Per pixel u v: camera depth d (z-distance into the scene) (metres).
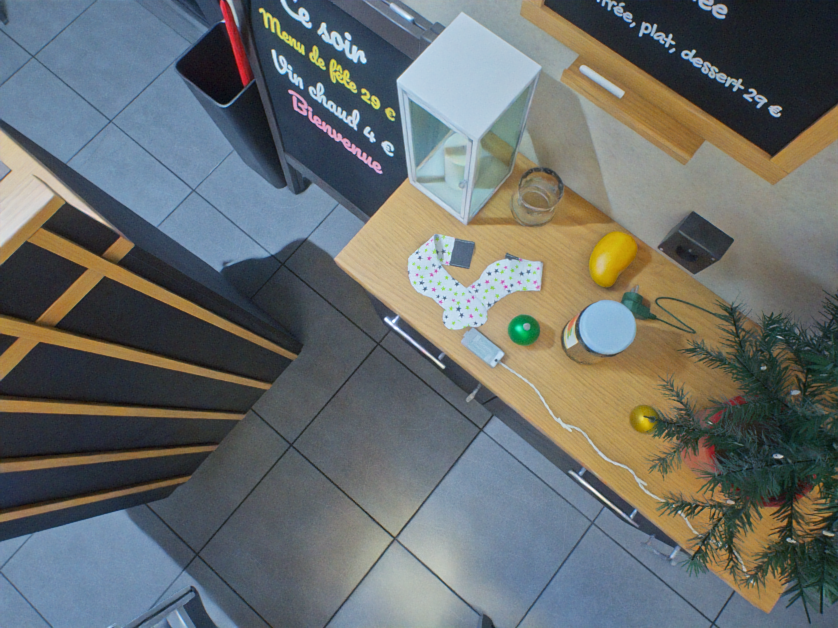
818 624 1.537
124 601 1.585
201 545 1.616
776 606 1.549
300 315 1.766
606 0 0.594
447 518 1.619
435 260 0.943
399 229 0.973
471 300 0.937
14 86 1.978
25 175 0.735
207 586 1.590
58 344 0.734
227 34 1.479
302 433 1.683
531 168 0.905
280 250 1.817
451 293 0.943
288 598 1.579
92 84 1.974
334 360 1.731
